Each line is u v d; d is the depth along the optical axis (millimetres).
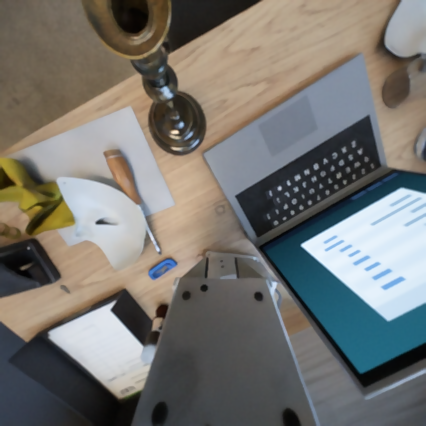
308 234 278
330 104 264
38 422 365
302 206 307
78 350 370
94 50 790
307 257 249
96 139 258
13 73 787
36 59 780
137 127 259
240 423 53
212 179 295
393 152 312
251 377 63
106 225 288
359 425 264
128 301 331
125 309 315
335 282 206
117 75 825
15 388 358
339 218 272
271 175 287
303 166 286
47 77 803
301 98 257
